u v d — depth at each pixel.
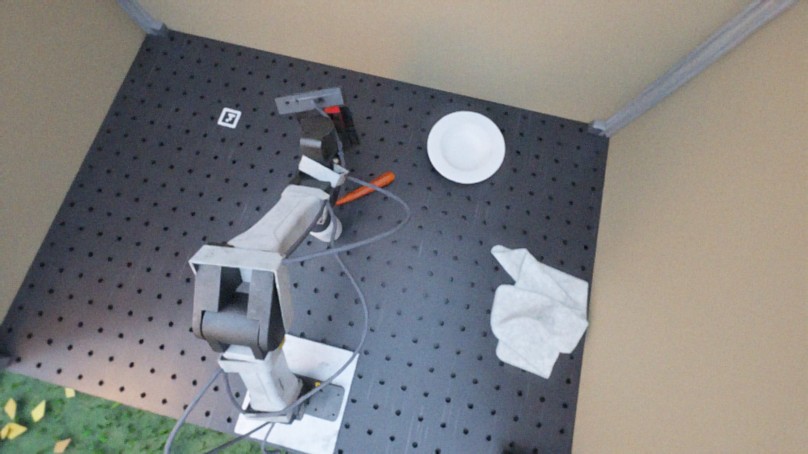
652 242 0.550
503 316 0.676
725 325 0.396
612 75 0.622
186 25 0.801
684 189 0.510
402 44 0.681
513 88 0.727
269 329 0.333
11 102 0.605
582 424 0.614
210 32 0.804
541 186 0.744
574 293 0.685
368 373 0.656
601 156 0.761
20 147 0.634
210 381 0.376
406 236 0.718
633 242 0.598
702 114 0.512
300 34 0.730
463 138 0.755
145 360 0.660
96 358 0.660
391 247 0.712
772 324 0.348
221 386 0.650
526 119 0.782
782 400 0.323
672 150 0.557
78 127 0.727
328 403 0.625
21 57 0.603
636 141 0.664
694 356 0.426
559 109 0.757
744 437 0.347
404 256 0.708
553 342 0.652
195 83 0.800
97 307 0.682
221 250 0.327
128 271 0.699
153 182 0.744
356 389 0.649
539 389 0.650
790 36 0.404
